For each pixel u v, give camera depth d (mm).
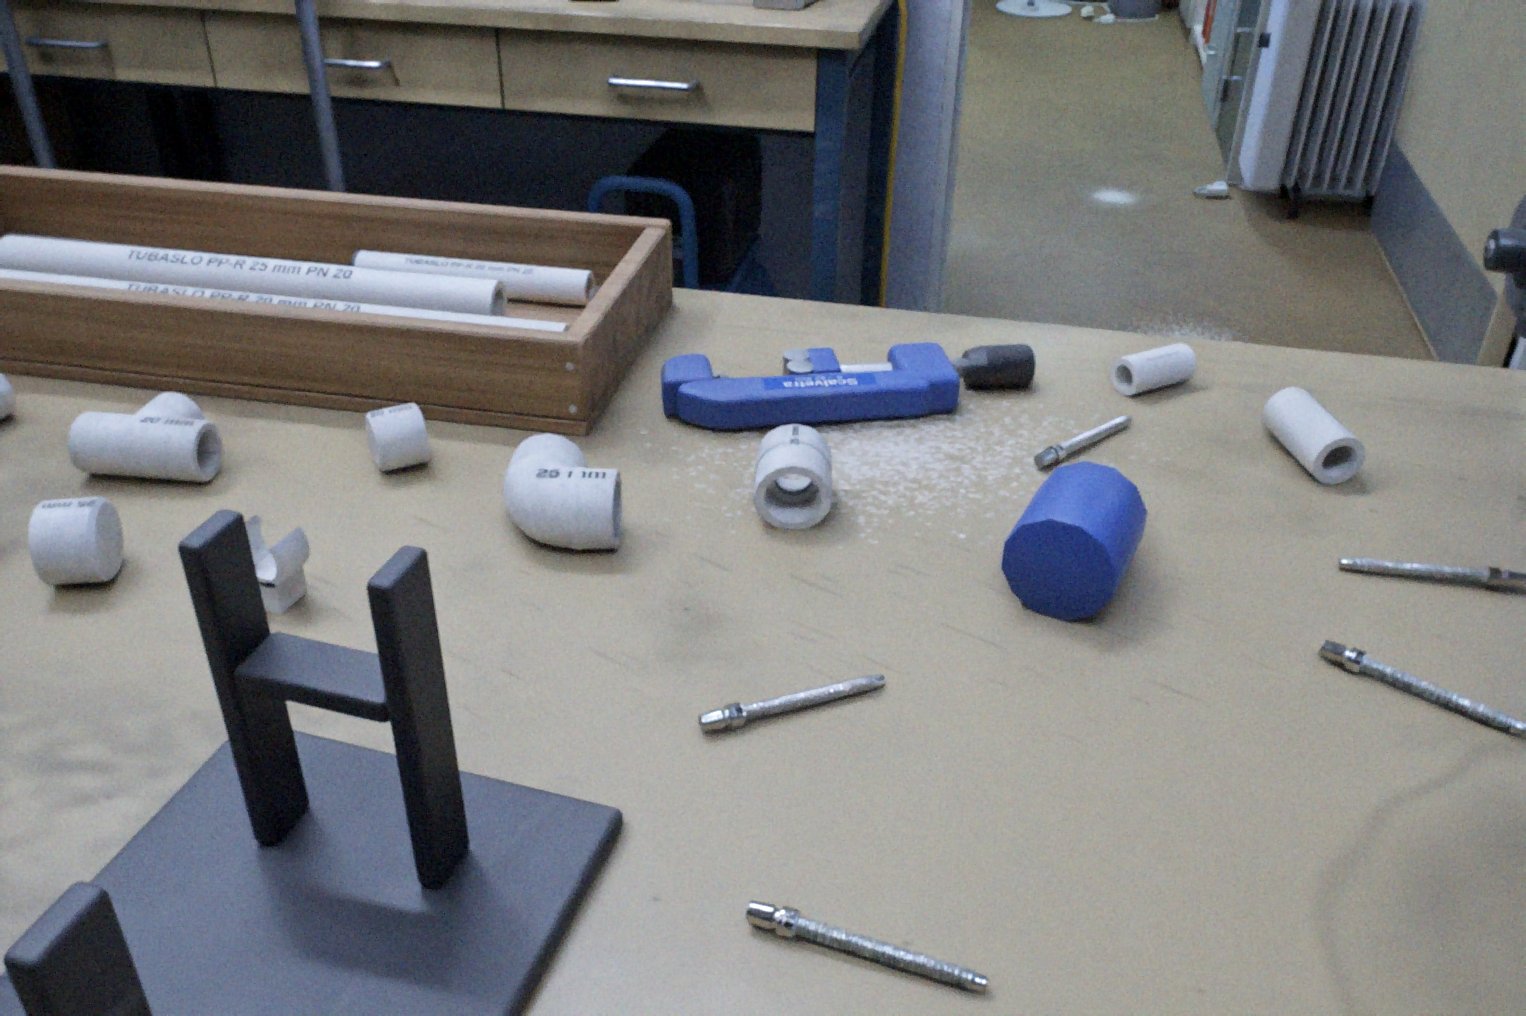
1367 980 374
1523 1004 368
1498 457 630
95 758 444
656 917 390
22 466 607
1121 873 406
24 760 443
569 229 753
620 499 563
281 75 1830
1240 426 653
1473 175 2582
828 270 1807
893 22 2167
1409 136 3058
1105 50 4951
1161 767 447
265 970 363
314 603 520
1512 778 444
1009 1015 363
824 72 1669
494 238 766
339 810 414
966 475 610
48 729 456
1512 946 385
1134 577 542
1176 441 640
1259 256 3175
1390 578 543
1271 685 484
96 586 528
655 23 1663
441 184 2559
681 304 773
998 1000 367
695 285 1958
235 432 636
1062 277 3048
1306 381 697
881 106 2242
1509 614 523
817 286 1823
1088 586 503
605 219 749
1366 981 374
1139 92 4445
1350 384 694
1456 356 2545
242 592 362
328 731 457
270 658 367
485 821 411
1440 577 539
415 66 1782
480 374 629
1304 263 3140
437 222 768
